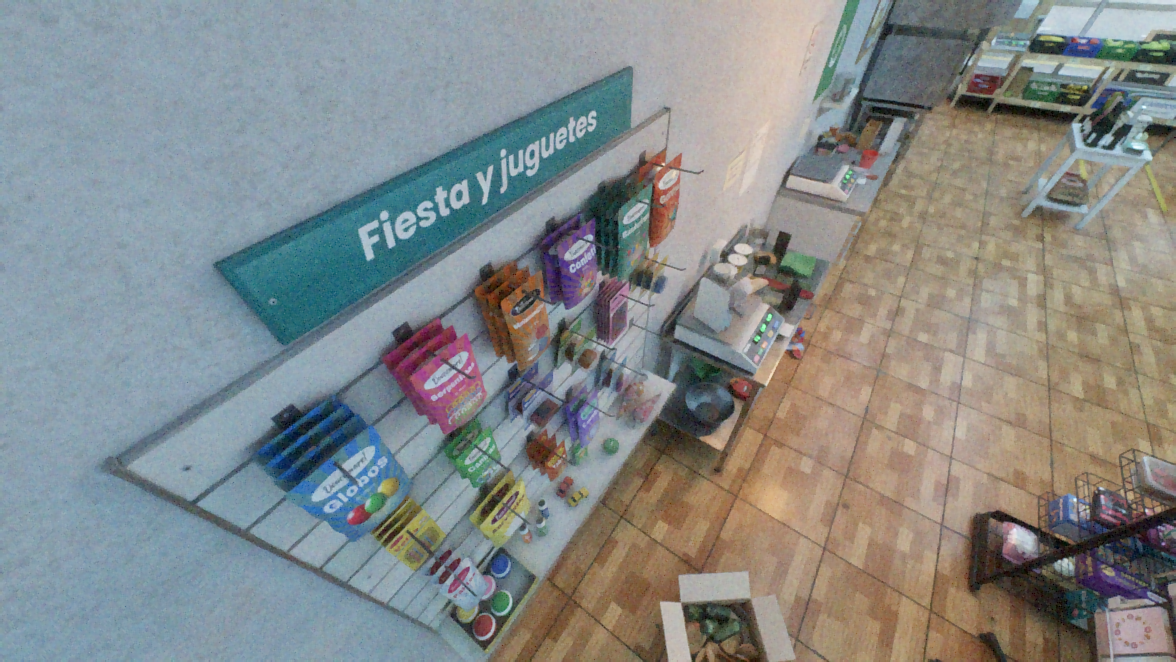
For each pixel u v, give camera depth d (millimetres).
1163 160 4583
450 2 497
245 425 488
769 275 2125
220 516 509
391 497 571
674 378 2537
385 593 878
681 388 2433
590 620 1851
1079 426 2415
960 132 5284
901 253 3603
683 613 1842
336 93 439
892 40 3653
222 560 555
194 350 430
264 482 539
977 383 2646
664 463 2351
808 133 2825
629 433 1561
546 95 688
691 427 2253
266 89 391
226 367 462
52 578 411
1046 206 4032
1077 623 1686
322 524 651
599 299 1108
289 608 692
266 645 684
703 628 1675
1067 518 1638
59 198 317
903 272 3426
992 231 3779
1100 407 2496
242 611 616
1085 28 5116
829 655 1737
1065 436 2375
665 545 2054
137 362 396
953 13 3352
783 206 2792
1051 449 2327
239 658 649
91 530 421
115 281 361
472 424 833
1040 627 1776
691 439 2447
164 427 434
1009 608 1826
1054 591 1780
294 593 687
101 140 322
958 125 5437
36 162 302
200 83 353
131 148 337
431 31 493
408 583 937
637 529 2110
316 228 467
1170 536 1303
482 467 833
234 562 571
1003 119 5519
